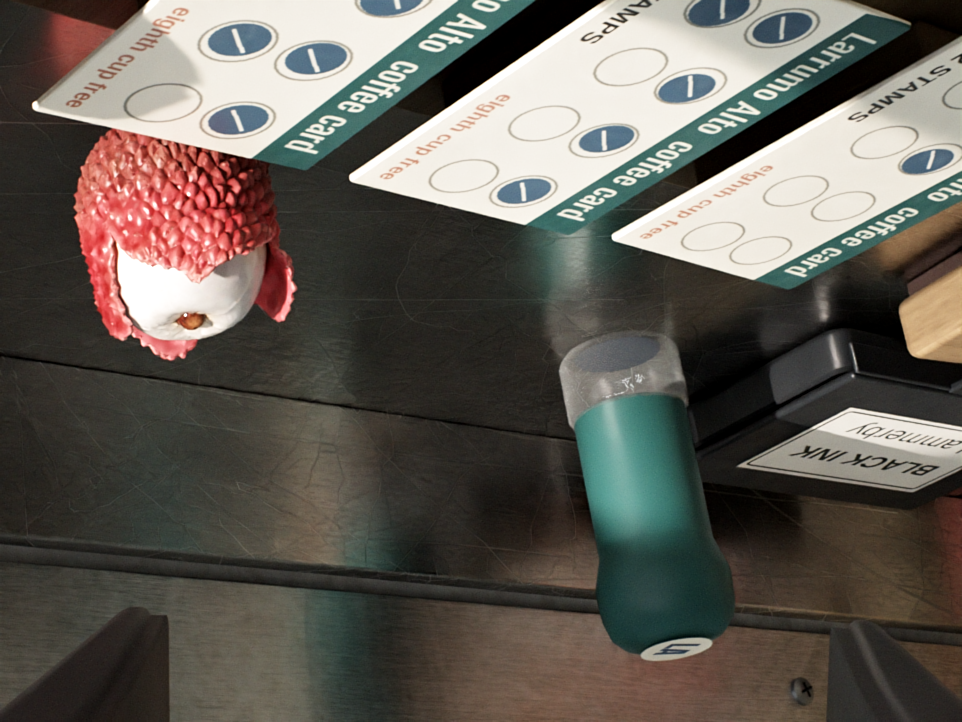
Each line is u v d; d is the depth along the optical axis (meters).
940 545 0.744
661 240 0.492
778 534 0.697
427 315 0.567
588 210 0.474
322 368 0.586
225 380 0.583
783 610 0.687
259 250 0.449
